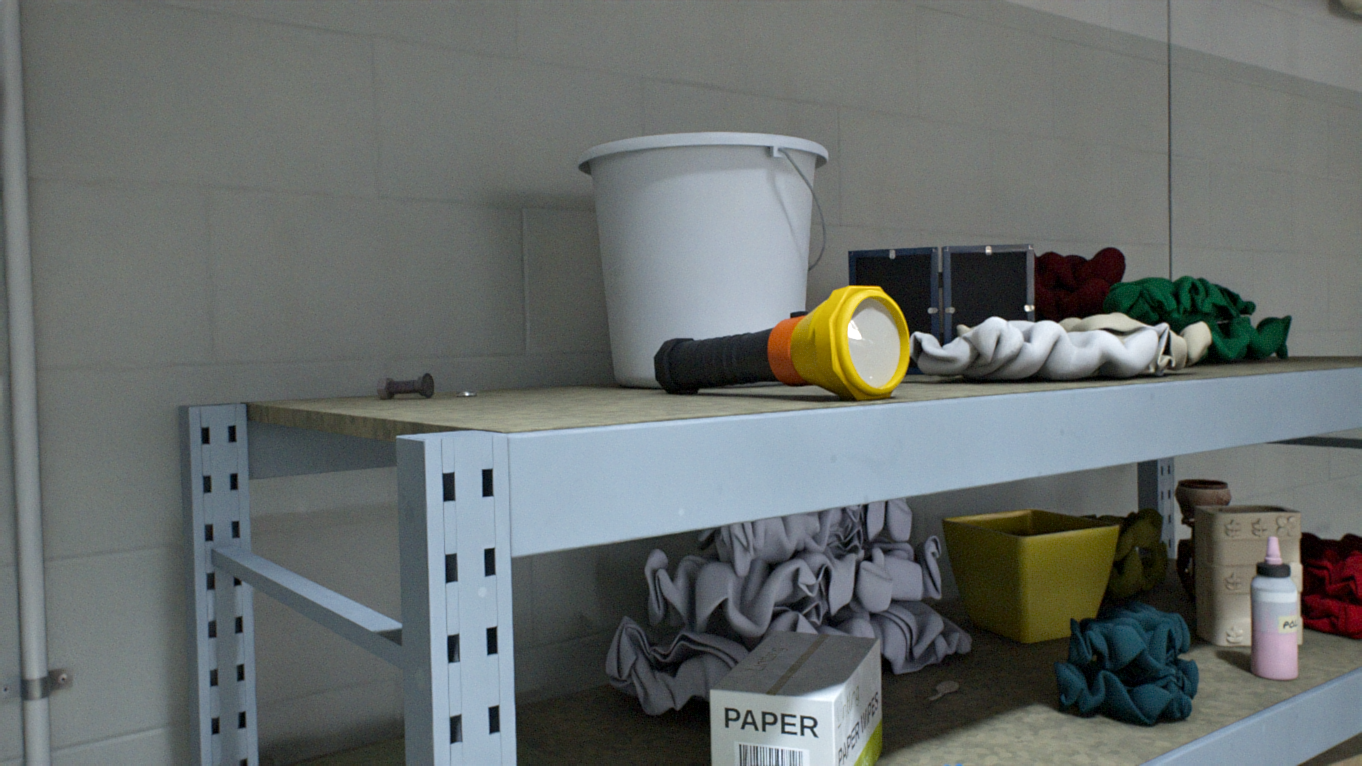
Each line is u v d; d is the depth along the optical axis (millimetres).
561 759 1216
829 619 1527
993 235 2142
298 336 1342
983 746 1226
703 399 1030
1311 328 2941
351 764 1214
